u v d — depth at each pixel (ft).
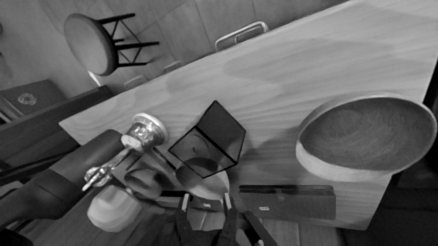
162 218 0.511
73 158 0.930
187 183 1.070
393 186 1.160
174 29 3.200
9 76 6.820
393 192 1.126
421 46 0.385
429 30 0.360
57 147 3.712
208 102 0.743
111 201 1.394
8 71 6.558
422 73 0.419
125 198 1.483
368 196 0.792
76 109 4.178
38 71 5.760
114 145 1.119
